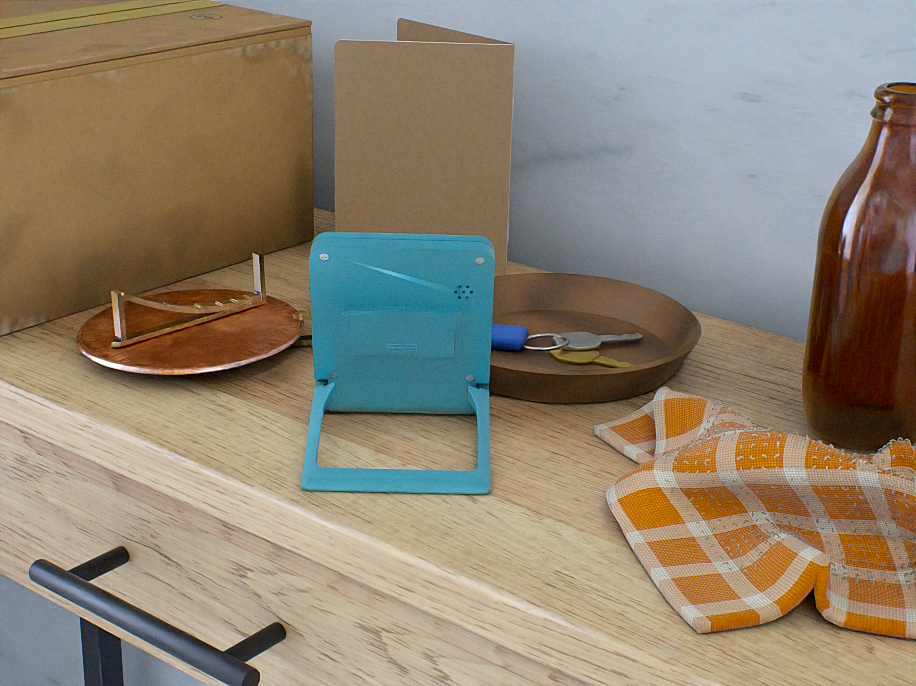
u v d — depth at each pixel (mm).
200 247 947
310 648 726
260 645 721
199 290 890
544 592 619
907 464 665
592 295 896
